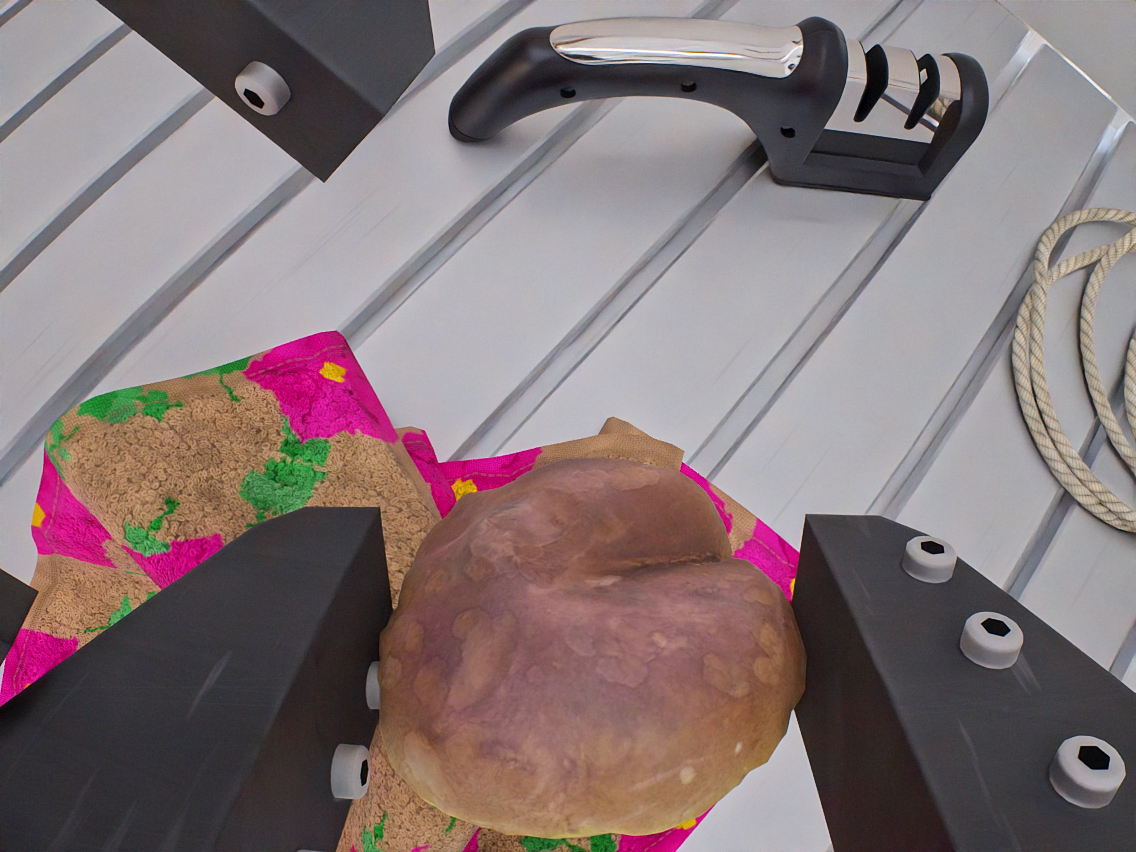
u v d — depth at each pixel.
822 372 0.277
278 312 0.262
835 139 0.272
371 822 0.184
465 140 0.281
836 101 0.247
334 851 0.076
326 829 0.074
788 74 0.244
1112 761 0.053
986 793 0.054
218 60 0.080
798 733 0.244
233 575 0.083
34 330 0.250
